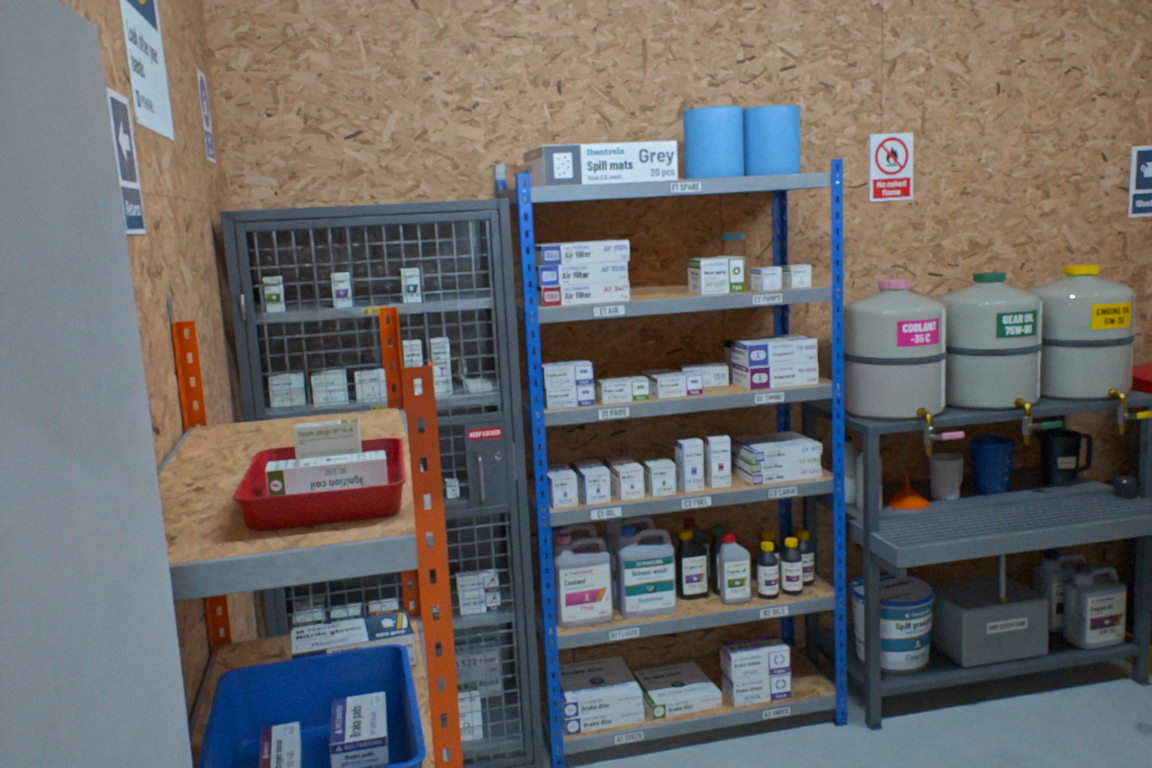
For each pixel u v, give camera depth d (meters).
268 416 2.879
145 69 1.999
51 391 0.754
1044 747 3.263
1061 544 3.263
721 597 3.349
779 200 3.568
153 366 1.805
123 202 1.673
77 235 0.851
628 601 3.254
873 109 3.603
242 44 3.098
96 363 0.872
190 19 2.748
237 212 2.737
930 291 3.768
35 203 0.756
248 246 3.160
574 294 3.038
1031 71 3.721
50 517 0.730
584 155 2.988
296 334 3.260
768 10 3.459
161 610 1.024
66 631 0.745
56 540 0.739
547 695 3.203
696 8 3.401
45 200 0.779
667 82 3.417
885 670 3.518
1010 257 3.822
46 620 0.707
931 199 3.710
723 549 3.315
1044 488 3.687
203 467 1.710
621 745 3.388
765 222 3.577
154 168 1.998
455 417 2.964
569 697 3.278
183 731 1.079
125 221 1.674
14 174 0.719
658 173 3.052
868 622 3.357
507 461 3.021
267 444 1.863
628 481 3.172
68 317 0.808
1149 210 3.923
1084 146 3.819
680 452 3.229
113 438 0.904
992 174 3.751
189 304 2.262
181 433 2.018
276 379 2.965
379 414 2.095
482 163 3.318
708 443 3.249
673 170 3.062
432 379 1.247
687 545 3.366
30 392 0.712
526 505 3.055
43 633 0.700
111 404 0.906
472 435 2.985
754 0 3.442
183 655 1.848
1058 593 3.736
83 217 0.872
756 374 3.216
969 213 3.754
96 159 0.929
